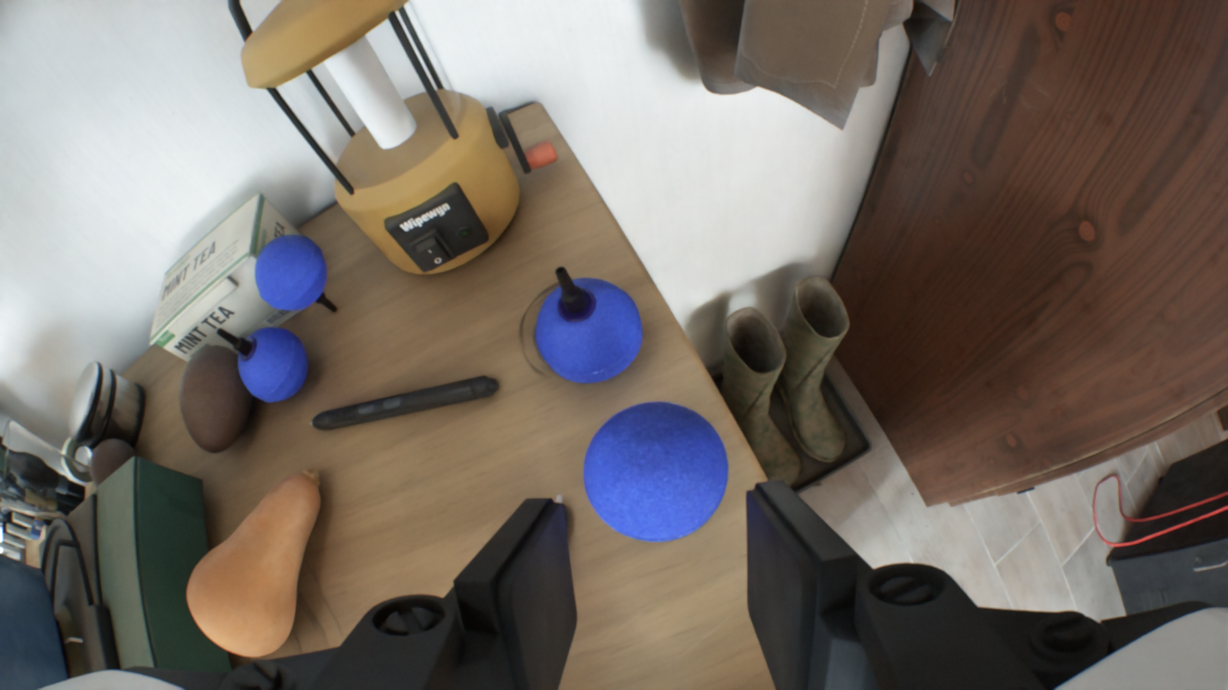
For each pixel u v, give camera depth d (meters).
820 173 0.621
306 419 0.250
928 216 0.575
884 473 0.939
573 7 0.302
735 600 0.174
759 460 0.964
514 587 0.053
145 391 0.302
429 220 0.233
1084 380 0.374
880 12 0.180
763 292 0.882
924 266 0.634
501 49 0.312
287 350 0.236
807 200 0.669
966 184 0.471
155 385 0.301
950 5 0.193
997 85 0.343
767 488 0.079
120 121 0.174
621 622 0.177
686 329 0.878
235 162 0.271
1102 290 0.314
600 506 0.143
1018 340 0.482
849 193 0.699
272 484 0.233
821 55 0.231
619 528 0.142
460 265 0.282
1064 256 0.357
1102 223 0.285
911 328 0.735
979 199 0.461
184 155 0.236
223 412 0.222
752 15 0.242
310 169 0.318
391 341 0.264
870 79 0.335
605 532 0.197
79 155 0.161
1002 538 0.793
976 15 0.311
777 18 0.232
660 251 0.635
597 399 0.227
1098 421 0.359
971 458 0.669
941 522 0.855
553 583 0.072
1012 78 0.317
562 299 0.185
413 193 0.218
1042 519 0.779
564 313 0.193
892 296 0.756
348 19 0.134
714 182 0.555
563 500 0.206
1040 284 0.411
